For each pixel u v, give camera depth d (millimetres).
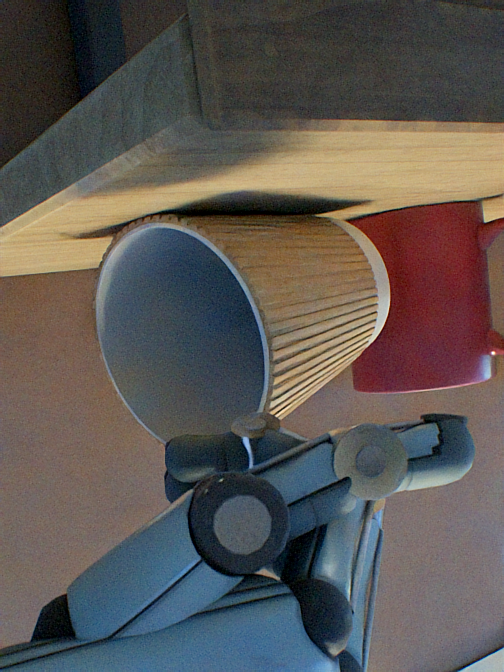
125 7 516
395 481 178
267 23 166
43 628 167
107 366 342
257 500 171
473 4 201
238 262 270
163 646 158
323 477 178
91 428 519
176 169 211
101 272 323
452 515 711
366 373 424
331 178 263
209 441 235
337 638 166
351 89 180
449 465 182
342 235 340
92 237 339
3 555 491
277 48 168
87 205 251
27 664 156
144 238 313
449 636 717
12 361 488
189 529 174
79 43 486
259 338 393
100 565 171
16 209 275
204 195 263
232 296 385
